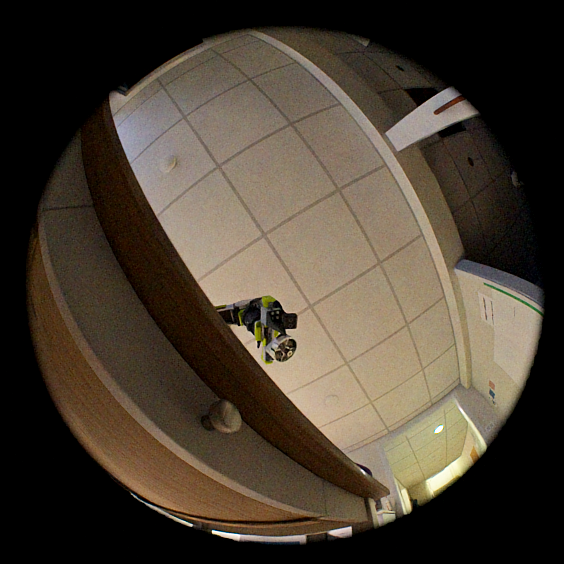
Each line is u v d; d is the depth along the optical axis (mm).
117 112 1200
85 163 150
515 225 1489
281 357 517
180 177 1451
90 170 154
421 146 1375
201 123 1342
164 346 186
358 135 1381
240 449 182
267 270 1629
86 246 139
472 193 1450
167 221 1530
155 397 139
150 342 171
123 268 183
